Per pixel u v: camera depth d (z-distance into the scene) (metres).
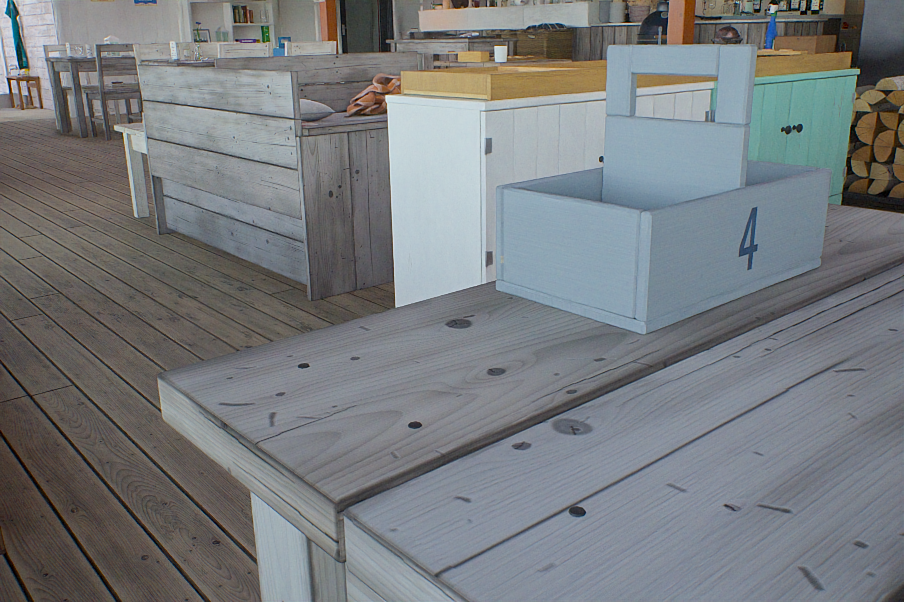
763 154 3.110
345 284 3.148
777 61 3.064
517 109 2.260
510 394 0.423
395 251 2.640
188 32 11.112
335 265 3.100
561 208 0.527
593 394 0.425
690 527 0.308
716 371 0.448
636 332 0.503
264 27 11.816
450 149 2.326
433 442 0.375
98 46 7.772
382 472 0.350
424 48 7.617
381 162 3.128
